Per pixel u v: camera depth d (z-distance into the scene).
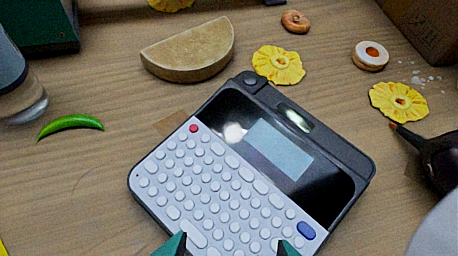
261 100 0.343
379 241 0.314
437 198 0.346
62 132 0.348
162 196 0.289
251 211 0.285
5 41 0.279
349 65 0.449
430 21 0.447
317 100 0.408
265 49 0.446
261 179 0.300
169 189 0.292
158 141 0.353
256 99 0.333
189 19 0.472
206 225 0.276
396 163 0.366
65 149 0.337
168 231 0.277
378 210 0.332
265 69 0.423
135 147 0.346
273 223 0.278
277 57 0.435
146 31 0.449
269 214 0.281
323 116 0.394
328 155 0.303
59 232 0.291
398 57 0.468
